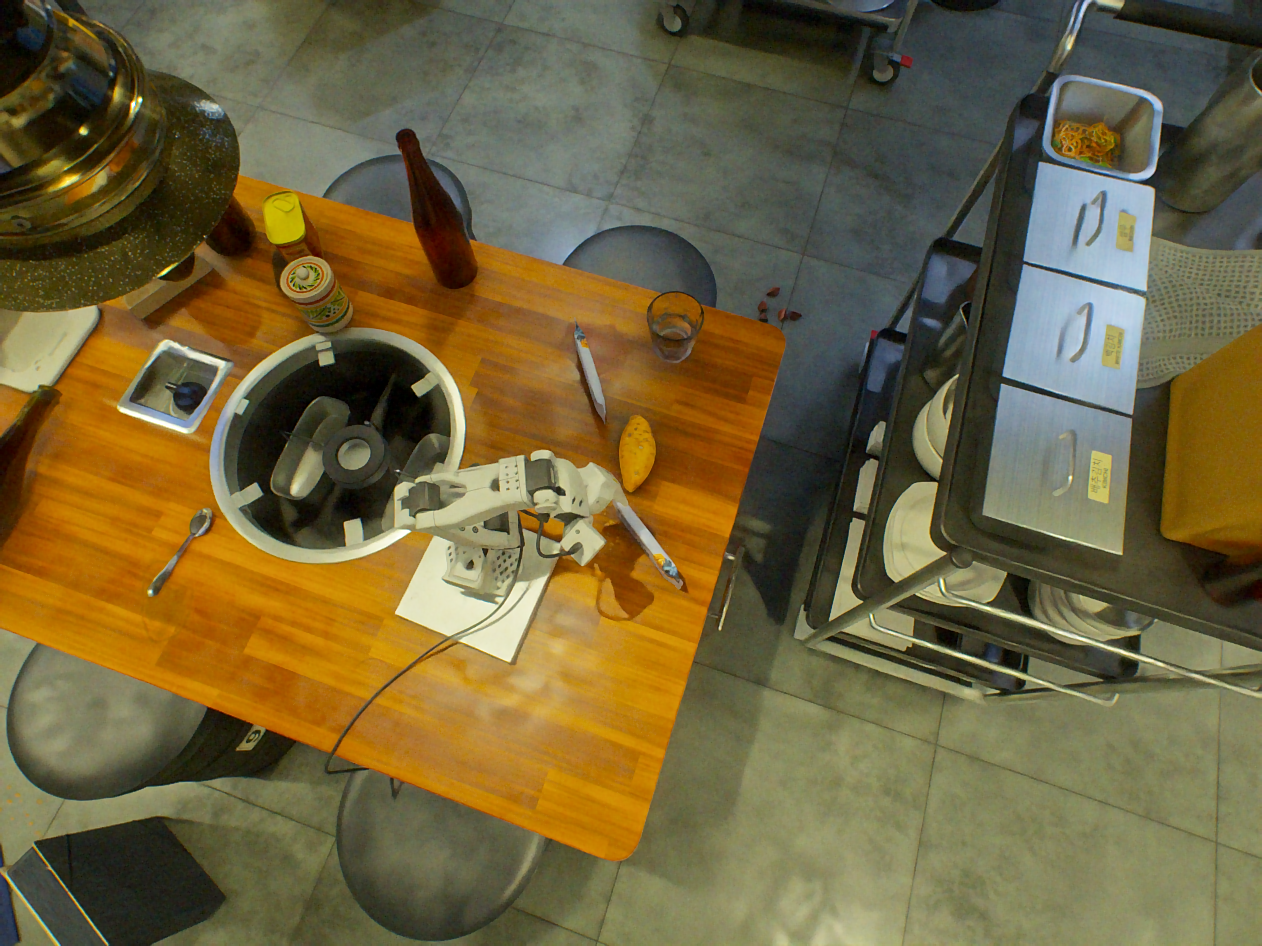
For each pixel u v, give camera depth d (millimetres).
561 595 968
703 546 993
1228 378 820
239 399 1068
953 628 1132
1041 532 770
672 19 2284
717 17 2377
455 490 818
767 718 1593
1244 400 784
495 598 948
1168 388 925
